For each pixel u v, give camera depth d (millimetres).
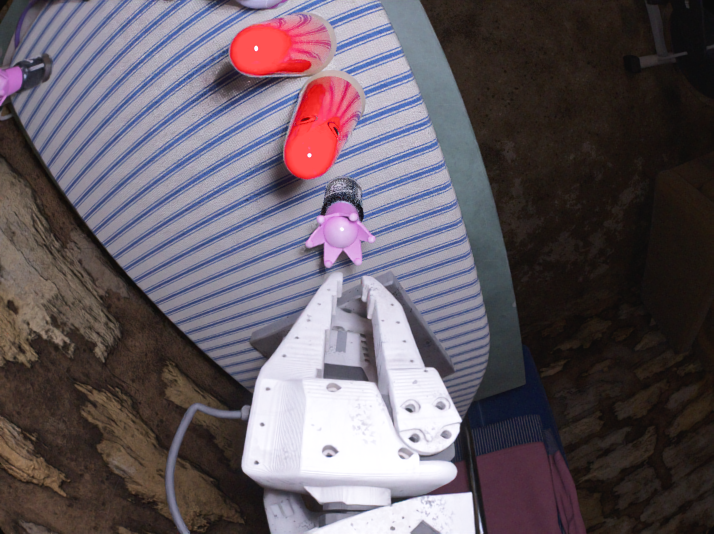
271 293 283
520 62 897
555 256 1424
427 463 81
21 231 277
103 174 205
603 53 812
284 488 97
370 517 75
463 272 268
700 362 955
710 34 375
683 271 930
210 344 331
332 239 179
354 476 78
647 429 1010
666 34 601
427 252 255
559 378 1484
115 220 232
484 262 387
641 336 1351
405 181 218
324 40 129
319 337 127
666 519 641
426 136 198
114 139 188
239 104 183
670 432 907
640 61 751
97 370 361
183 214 232
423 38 234
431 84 261
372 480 79
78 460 266
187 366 533
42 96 152
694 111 847
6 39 156
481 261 387
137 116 180
